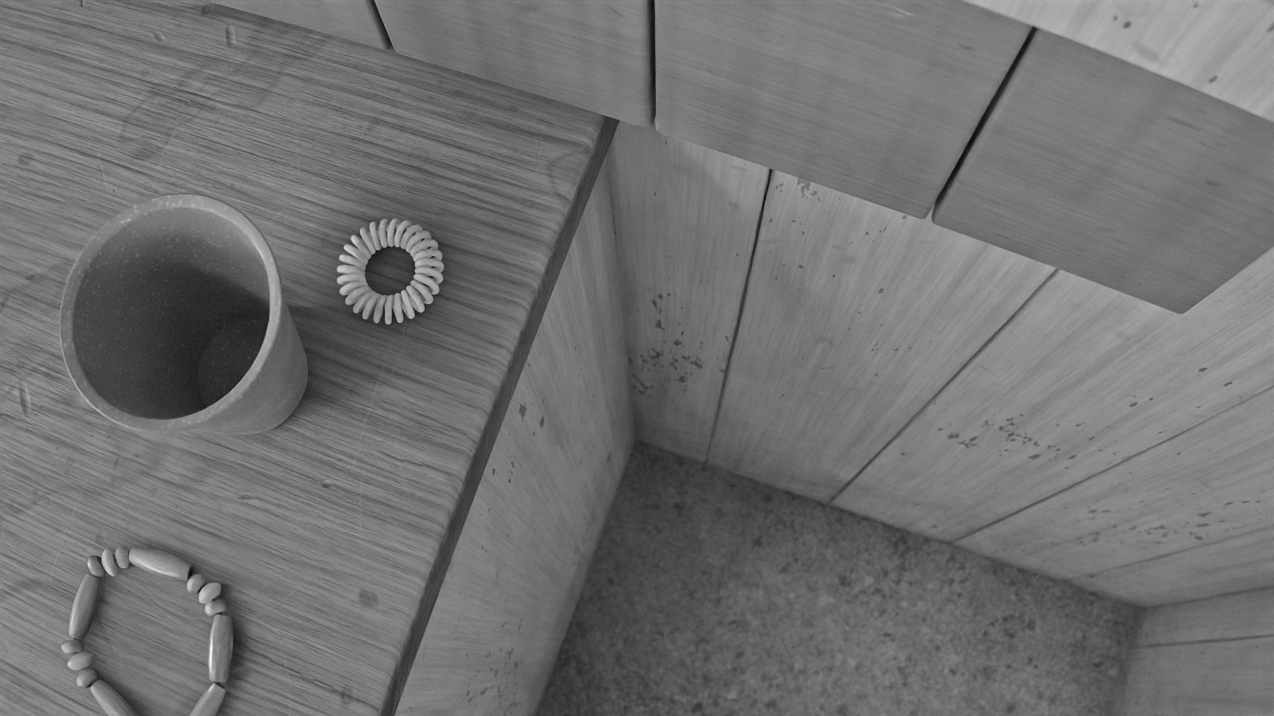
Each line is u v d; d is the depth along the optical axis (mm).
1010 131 428
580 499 1079
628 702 1382
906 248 629
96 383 424
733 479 1438
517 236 537
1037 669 1383
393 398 522
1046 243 504
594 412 969
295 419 520
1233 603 1129
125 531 510
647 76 492
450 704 741
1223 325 569
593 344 837
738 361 959
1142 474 863
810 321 801
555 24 473
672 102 506
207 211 434
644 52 472
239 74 557
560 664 1392
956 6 366
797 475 1321
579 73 509
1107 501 973
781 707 1379
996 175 464
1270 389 624
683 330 928
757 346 900
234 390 417
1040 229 494
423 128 549
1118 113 387
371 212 541
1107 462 867
